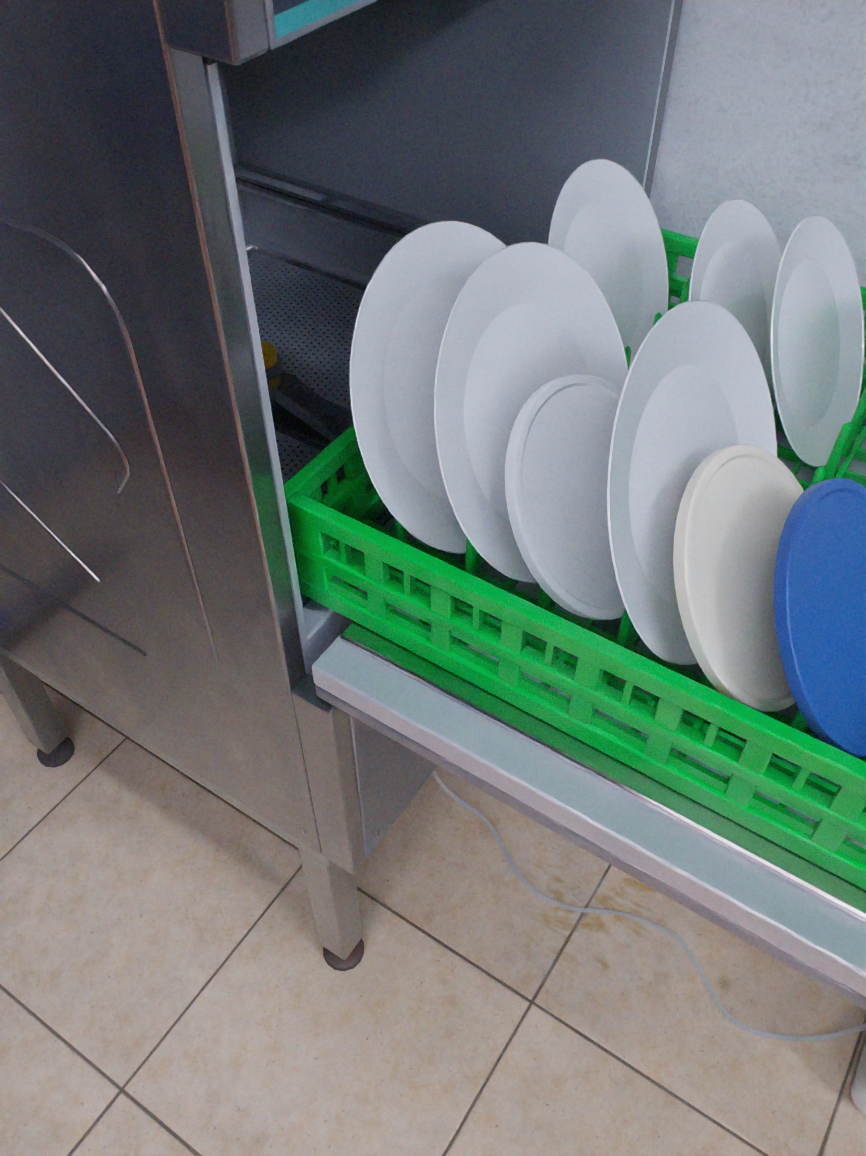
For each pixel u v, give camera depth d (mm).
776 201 924
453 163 1043
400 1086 1099
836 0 794
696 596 577
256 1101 1089
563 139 953
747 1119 1075
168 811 1337
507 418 673
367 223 1141
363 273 1221
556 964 1192
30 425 708
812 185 896
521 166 999
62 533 803
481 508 653
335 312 1155
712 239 759
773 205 928
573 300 715
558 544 647
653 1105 1085
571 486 662
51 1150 1057
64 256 545
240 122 1178
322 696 727
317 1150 1056
